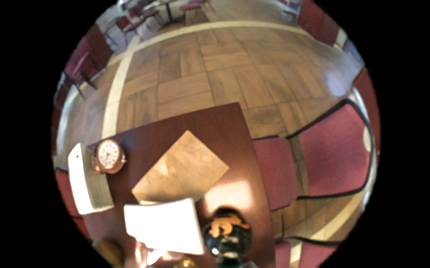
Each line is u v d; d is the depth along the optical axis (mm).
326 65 1502
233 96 1306
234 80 1374
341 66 1557
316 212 869
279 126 1179
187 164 365
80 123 1397
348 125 296
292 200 558
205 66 1470
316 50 1650
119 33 2653
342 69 1521
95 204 226
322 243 267
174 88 1385
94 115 1395
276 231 870
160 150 386
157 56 1634
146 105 1341
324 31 1354
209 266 257
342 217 741
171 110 1294
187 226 226
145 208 264
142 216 257
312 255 273
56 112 1108
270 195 570
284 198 560
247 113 1237
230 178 351
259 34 1726
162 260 262
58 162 1183
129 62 1691
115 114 1347
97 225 284
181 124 409
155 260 259
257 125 1194
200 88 1360
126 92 1446
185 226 227
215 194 339
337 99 1262
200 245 204
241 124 398
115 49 2067
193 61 1517
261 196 329
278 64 1452
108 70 1738
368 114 932
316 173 477
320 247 259
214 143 384
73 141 1299
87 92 1646
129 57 1755
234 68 1436
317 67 1462
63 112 1563
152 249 277
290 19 2014
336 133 365
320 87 1325
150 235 223
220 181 349
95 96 1538
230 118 406
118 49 2017
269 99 1278
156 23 2252
